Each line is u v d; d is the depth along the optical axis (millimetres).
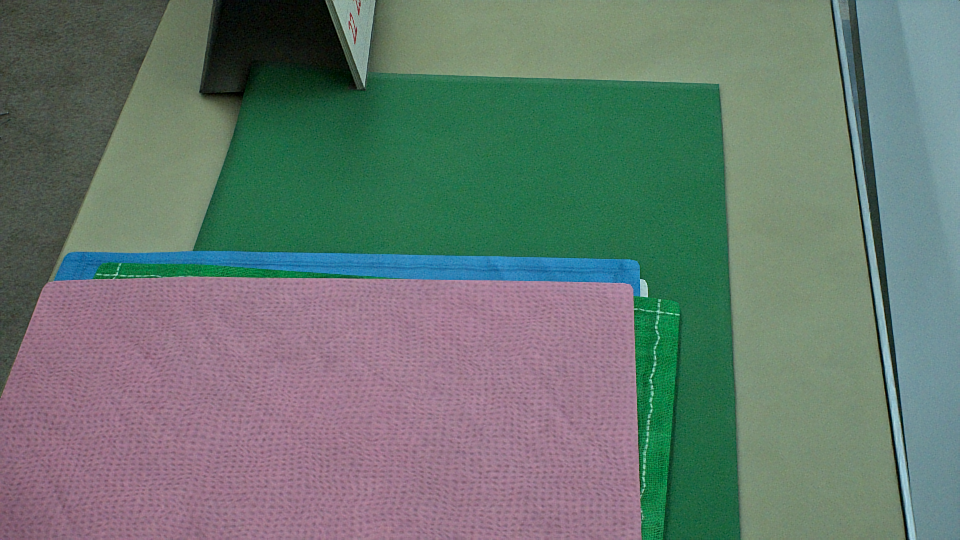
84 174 2287
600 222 664
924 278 918
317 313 619
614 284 628
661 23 779
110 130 2365
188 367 598
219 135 718
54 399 590
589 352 600
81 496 553
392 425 574
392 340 607
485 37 773
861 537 540
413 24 783
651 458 561
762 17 781
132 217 675
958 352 872
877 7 1132
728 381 594
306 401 584
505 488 551
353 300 624
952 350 874
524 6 793
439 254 651
